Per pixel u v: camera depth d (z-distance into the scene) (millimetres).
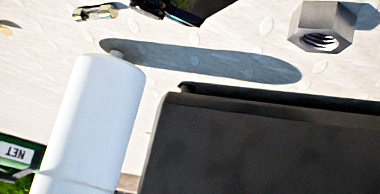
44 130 1151
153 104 556
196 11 234
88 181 336
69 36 383
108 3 298
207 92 445
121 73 358
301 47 252
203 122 400
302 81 350
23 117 998
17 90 693
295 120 368
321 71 321
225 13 271
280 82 365
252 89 401
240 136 383
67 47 415
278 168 363
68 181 332
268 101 424
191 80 420
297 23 233
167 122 415
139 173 1844
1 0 341
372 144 340
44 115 886
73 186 330
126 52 387
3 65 551
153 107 572
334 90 352
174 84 447
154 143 414
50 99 698
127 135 365
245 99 436
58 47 422
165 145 409
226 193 374
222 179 379
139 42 355
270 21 266
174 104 417
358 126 348
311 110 368
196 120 404
